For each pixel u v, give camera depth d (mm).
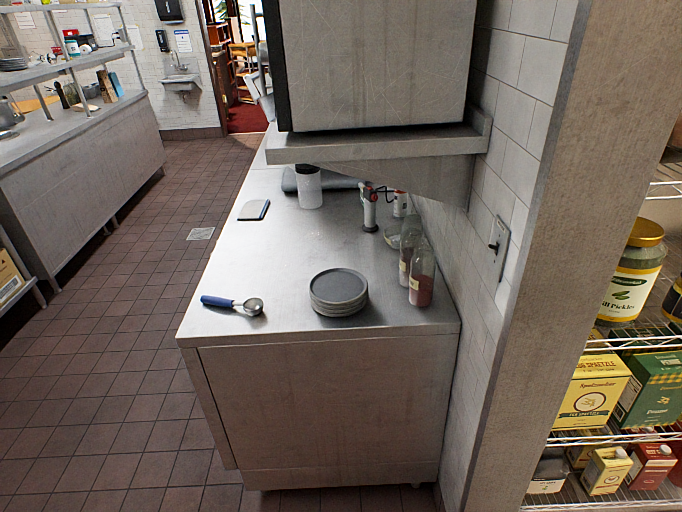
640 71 507
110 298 2739
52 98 4797
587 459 1424
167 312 2583
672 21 477
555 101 551
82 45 3345
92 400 2033
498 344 806
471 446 1037
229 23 10090
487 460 990
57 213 2795
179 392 2046
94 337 2422
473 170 902
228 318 1116
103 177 3364
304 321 1089
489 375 876
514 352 782
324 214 1614
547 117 580
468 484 1073
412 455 1392
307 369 1141
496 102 758
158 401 2007
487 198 830
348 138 828
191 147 5504
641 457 1317
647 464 1298
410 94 801
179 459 1746
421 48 756
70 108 3615
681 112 769
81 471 1724
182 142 5724
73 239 2947
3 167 2347
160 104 5552
